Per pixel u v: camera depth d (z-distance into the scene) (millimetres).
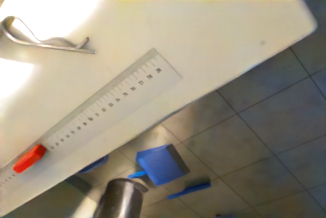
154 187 1769
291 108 1254
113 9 209
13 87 272
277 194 1628
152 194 1818
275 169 1505
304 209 1674
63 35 229
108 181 1805
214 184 1660
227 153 1487
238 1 192
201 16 202
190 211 1870
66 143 309
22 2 215
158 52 225
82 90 261
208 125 1389
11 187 383
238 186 1638
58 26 225
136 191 1722
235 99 1271
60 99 272
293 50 1091
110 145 302
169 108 259
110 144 301
